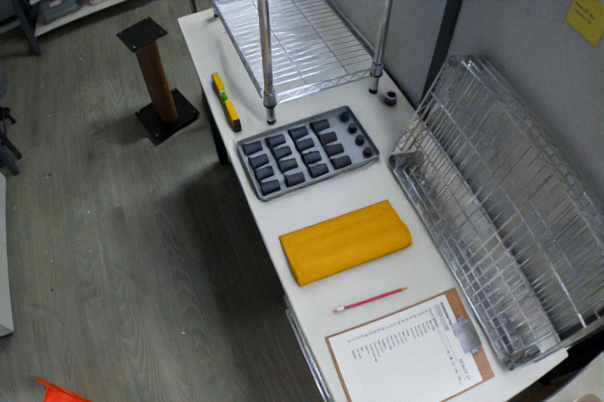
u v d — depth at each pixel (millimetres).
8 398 1513
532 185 843
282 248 987
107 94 2466
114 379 1607
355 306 914
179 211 2032
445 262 963
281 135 1136
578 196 652
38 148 2259
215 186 2103
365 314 904
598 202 645
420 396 803
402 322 889
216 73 1234
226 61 1320
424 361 842
